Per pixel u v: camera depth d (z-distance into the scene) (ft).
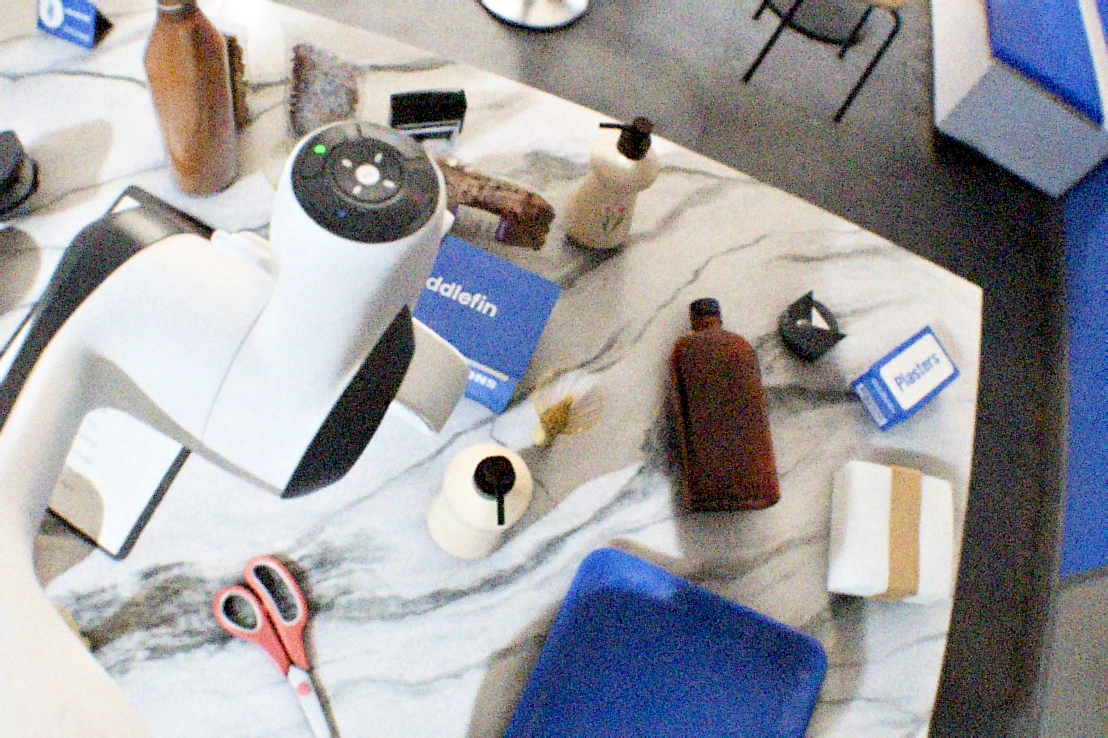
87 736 0.817
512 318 2.442
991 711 5.742
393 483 2.500
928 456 2.918
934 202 7.509
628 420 2.726
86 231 1.213
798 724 2.405
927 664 2.620
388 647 2.322
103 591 2.195
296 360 1.218
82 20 2.751
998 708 5.762
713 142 7.137
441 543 2.396
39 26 2.819
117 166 2.685
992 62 6.575
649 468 2.681
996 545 6.288
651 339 2.849
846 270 3.140
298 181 1.193
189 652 2.193
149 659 2.158
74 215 2.587
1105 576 5.369
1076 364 6.664
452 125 2.852
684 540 2.616
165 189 2.691
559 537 2.542
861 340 3.036
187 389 1.205
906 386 2.826
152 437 2.377
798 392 2.895
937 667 2.623
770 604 2.594
